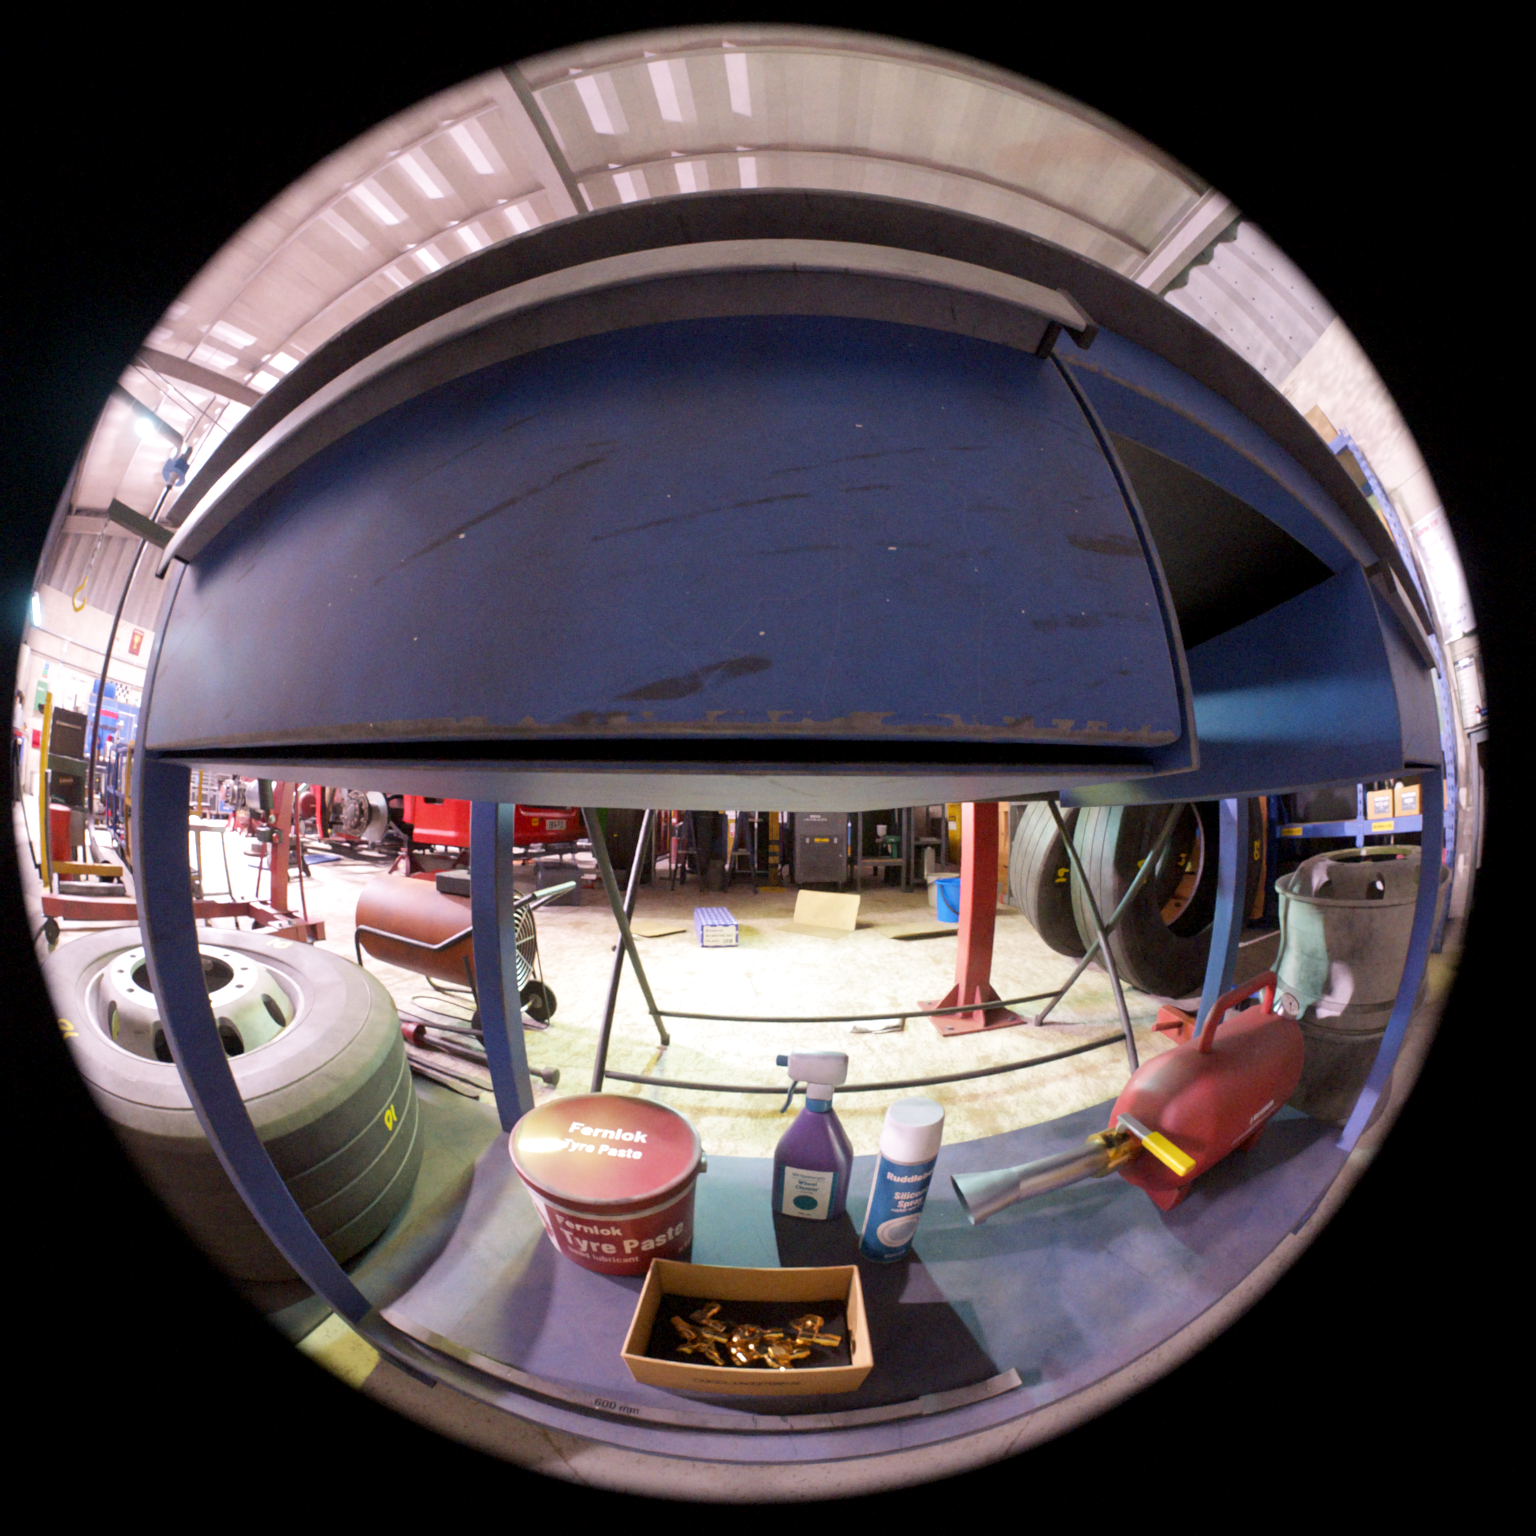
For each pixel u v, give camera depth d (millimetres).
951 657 73
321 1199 189
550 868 3178
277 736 81
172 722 90
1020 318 71
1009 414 79
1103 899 1140
